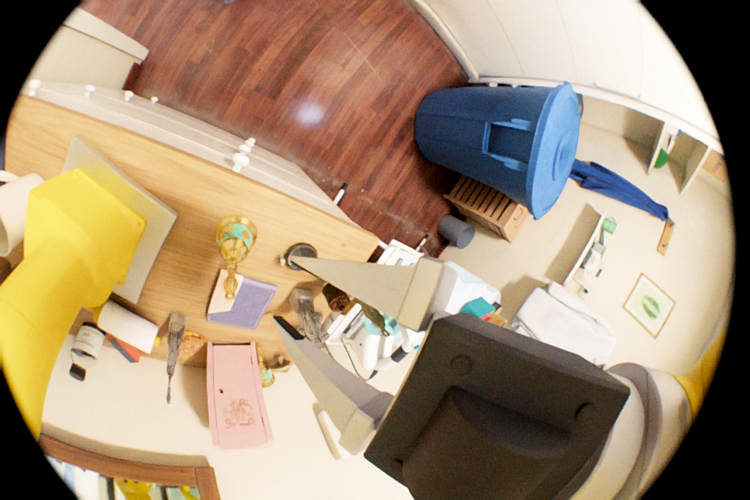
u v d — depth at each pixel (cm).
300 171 82.1
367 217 144.7
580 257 91.2
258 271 30.2
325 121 98.0
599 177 85.3
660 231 48.3
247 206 24.5
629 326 59.2
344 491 26.4
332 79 85.7
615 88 31.7
